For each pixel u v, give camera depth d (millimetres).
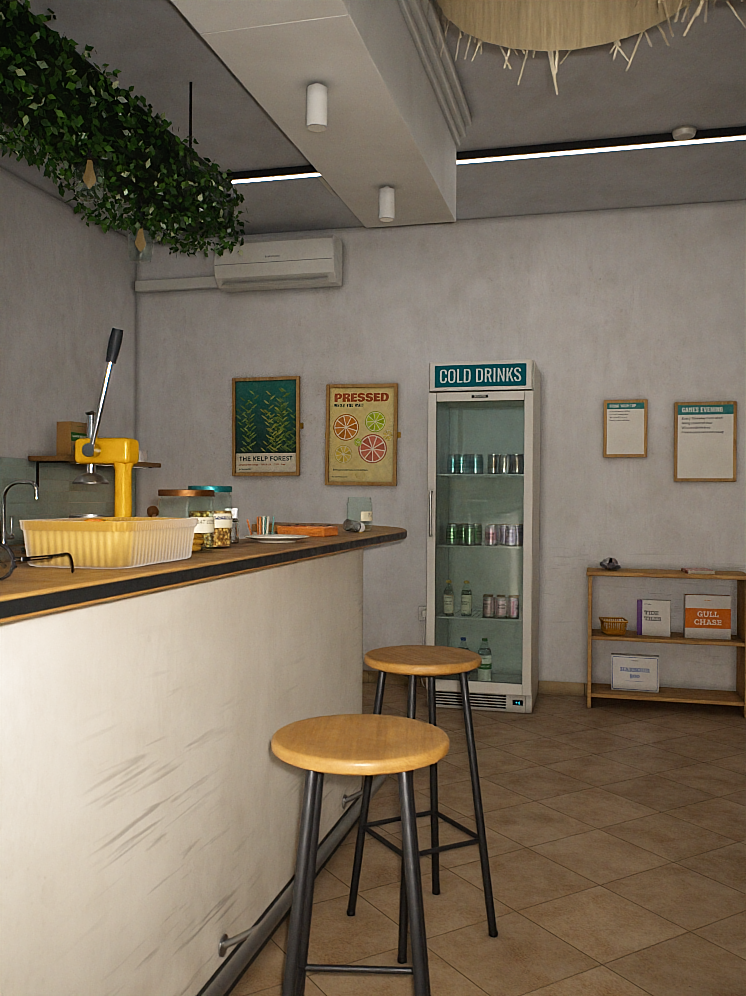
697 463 5044
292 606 2479
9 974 1294
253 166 4545
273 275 5502
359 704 3195
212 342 5803
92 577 1266
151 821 1703
